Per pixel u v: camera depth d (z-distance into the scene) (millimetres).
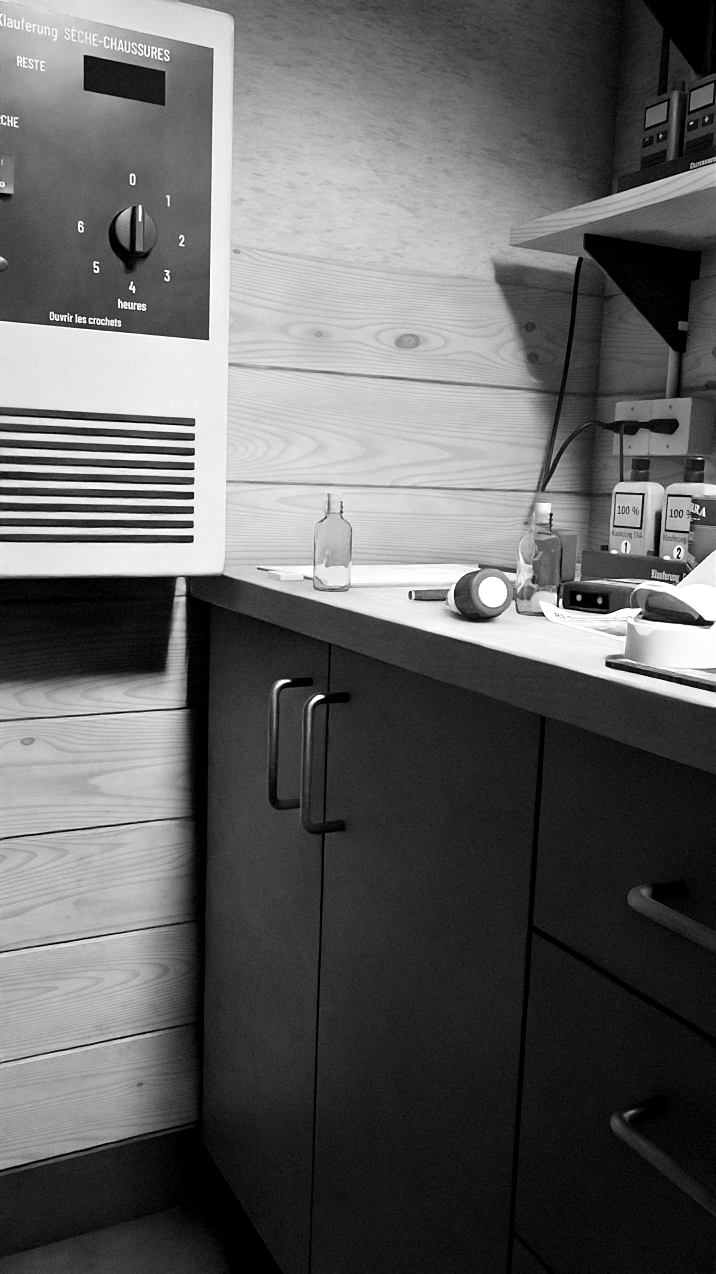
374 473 1502
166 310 1171
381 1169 1038
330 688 1097
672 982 682
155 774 1420
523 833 815
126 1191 1486
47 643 1331
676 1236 687
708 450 1456
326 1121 1144
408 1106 987
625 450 1545
